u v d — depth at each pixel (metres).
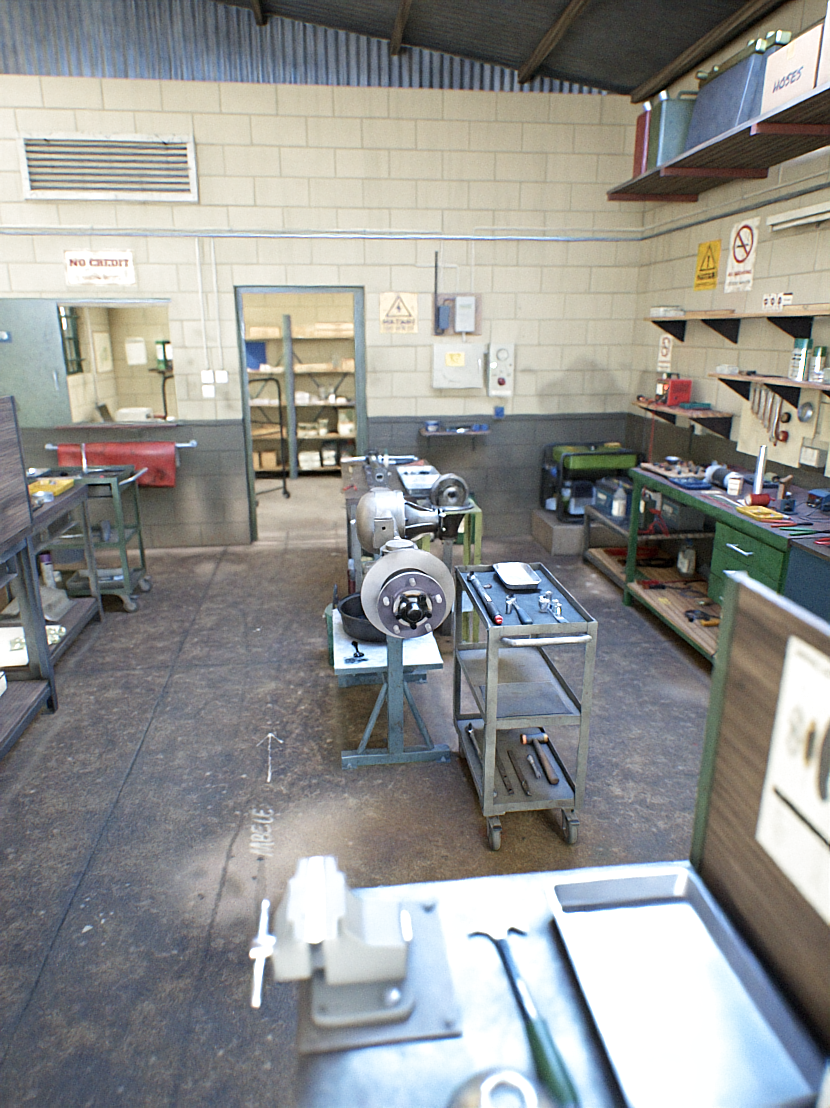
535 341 5.847
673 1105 0.807
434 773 2.919
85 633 4.287
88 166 5.093
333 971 0.928
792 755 0.897
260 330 8.203
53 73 5.040
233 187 5.276
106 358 8.197
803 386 3.449
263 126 5.186
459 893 1.118
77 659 3.947
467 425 5.981
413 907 1.083
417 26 4.922
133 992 1.956
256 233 5.382
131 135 5.064
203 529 5.977
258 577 5.252
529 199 5.533
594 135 5.456
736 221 4.410
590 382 5.998
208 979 1.994
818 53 2.813
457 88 5.350
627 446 6.133
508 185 5.487
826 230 3.629
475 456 6.065
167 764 2.986
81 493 4.149
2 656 3.614
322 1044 0.876
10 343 5.382
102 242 5.281
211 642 4.157
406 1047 0.878
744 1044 0.876
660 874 1.103
